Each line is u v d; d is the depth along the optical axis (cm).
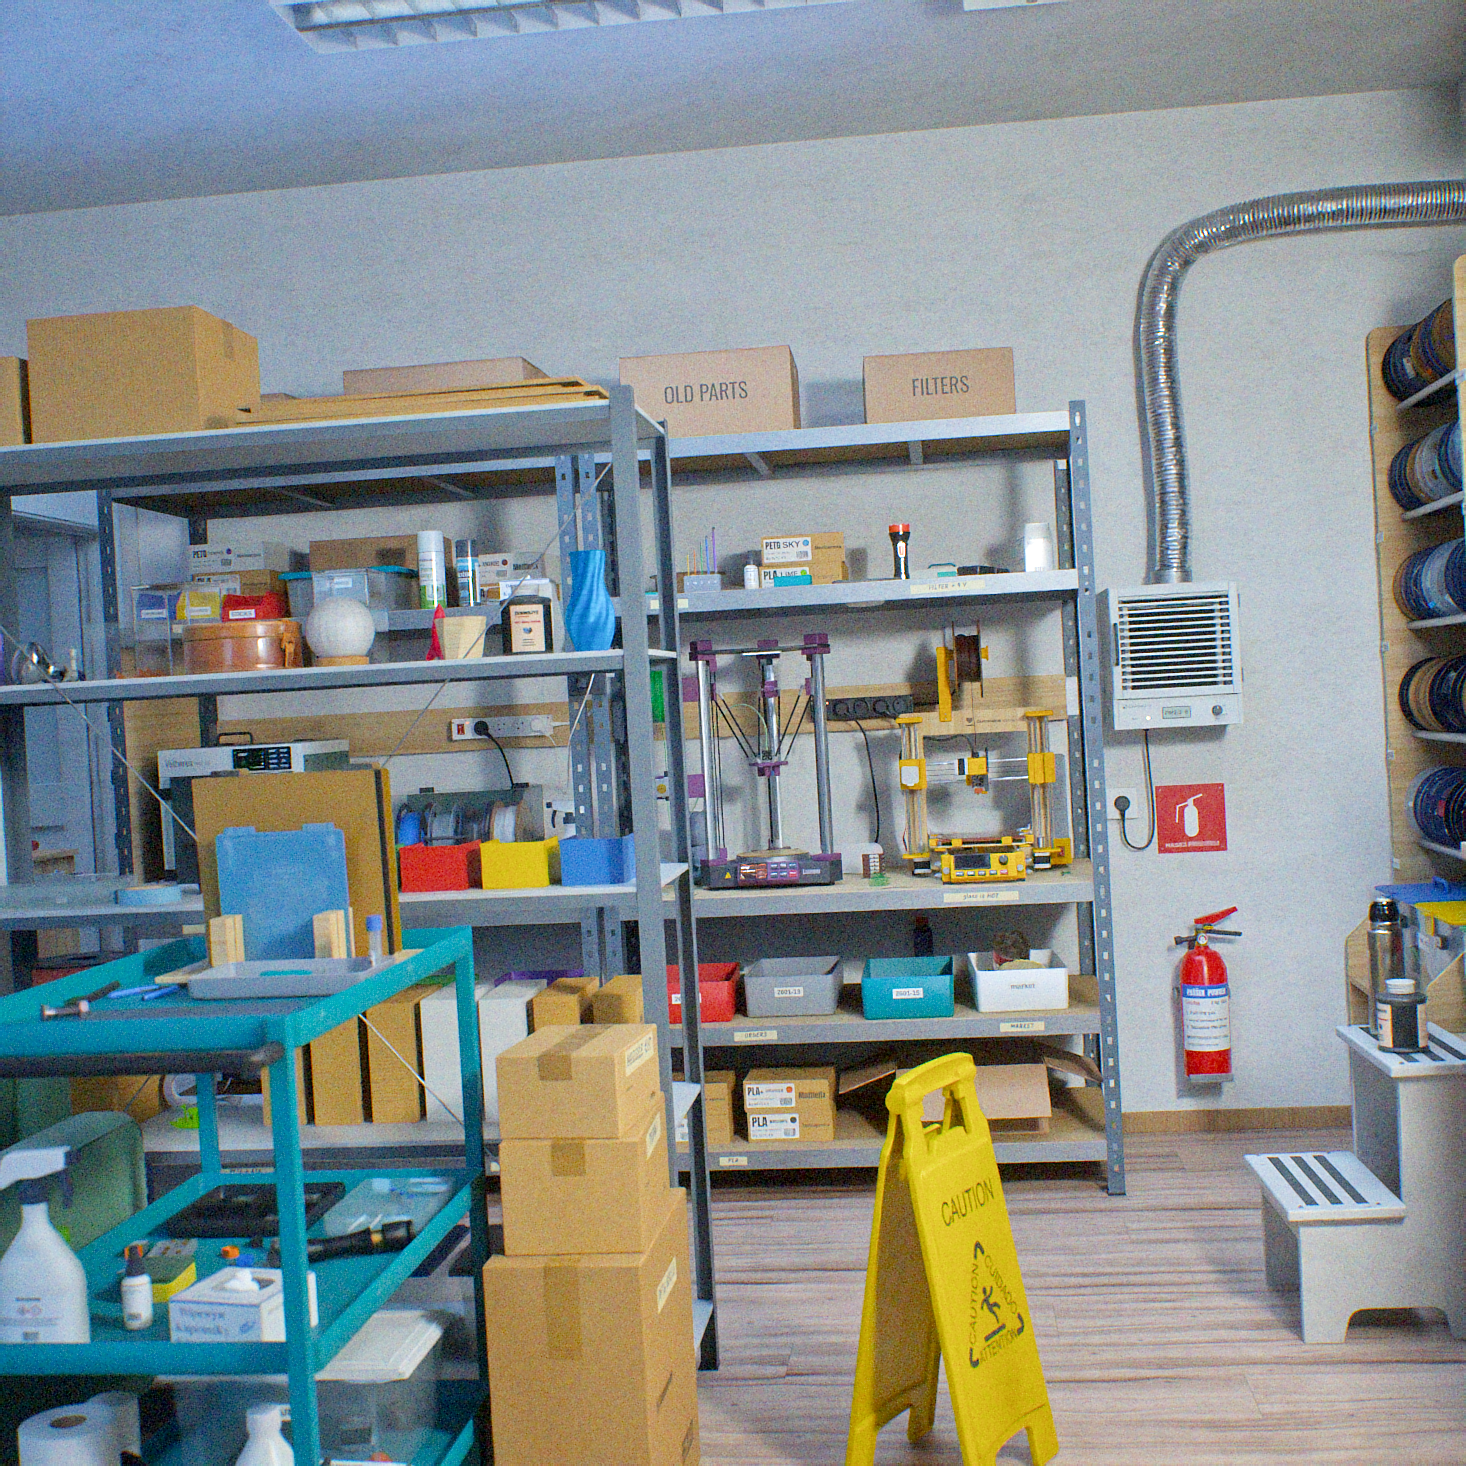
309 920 259.3
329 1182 273.4
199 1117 279.0
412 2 369.0
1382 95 475.6
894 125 484.2
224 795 262.6
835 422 494.3
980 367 441.4
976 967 469.3
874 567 494.0
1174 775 485.9
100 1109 316.1
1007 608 490.1
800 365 495.1
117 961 255.7
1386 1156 358.3
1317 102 477.6
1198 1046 472.9
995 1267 281.8
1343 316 478.1
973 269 489.1
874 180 491.6
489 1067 310.2
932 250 490.2
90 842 739.6
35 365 309.4
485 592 474.2
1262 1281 363.2
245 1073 518.0
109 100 430.4
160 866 481.4
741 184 495.8
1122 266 484.5
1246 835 484.1
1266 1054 484.8
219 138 463.4
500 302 504.3
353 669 299.5
